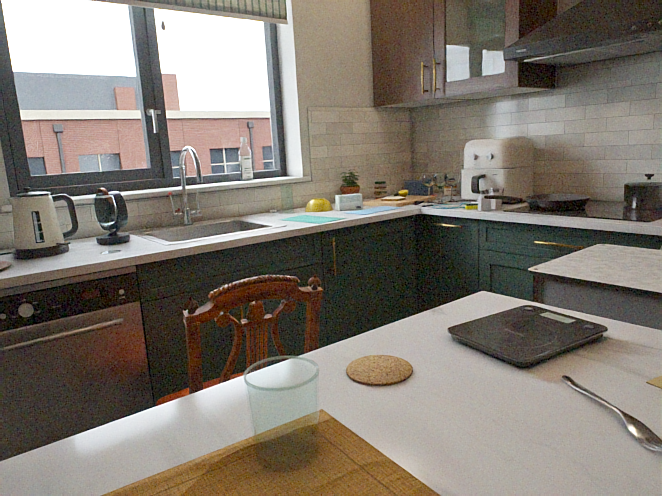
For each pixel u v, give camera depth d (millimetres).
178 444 564
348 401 639
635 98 2222
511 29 2277
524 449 521
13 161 2097
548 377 673
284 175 2914
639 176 2260
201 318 1212
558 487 461
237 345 1296
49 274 1522
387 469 497
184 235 2288
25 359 1532
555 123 2525
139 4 2181
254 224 2309
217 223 2384
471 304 991
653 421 558
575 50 2027
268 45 2780
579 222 1892
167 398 1624
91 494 487
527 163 2484
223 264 1932
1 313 1475
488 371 700
